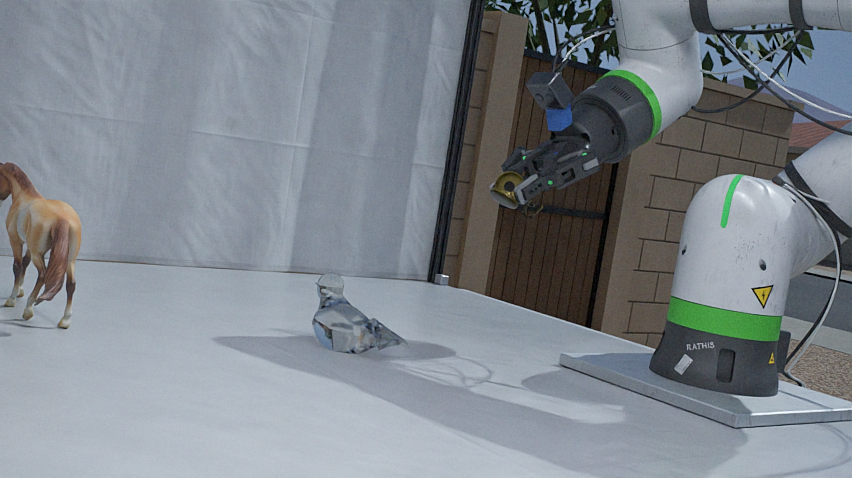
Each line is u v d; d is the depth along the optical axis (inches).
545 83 49.72
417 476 30.93
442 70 75.80
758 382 48.66
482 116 226.06
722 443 41.11
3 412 30.81
